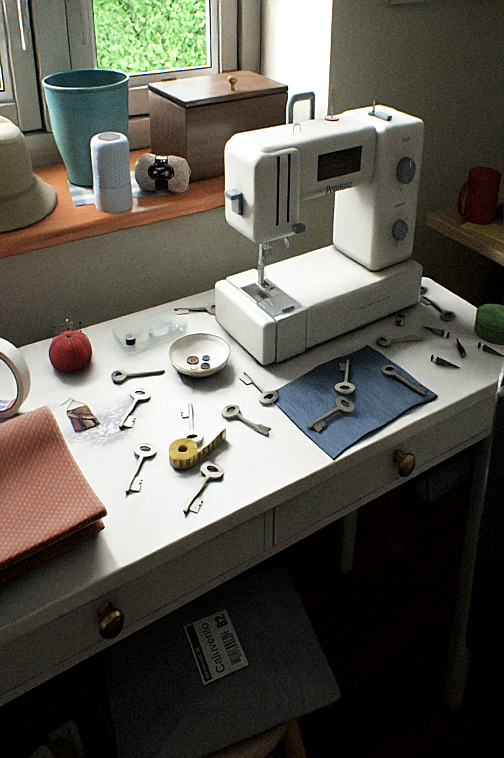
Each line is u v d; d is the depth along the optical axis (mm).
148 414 1038
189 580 926
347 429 1017
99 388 1090
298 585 1836
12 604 755
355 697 1582
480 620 1023
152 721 965
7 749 1392
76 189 1412
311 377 1126
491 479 919
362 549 1945
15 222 1241
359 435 1004
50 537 767
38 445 885
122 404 1057
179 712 972
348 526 1801
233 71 1640
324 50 1520
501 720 1546
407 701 1577
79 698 1564
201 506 884
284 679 1021
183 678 1011
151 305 1460
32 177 1316
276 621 1101
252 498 898
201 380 1115
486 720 1545
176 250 1450
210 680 1005
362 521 2032
